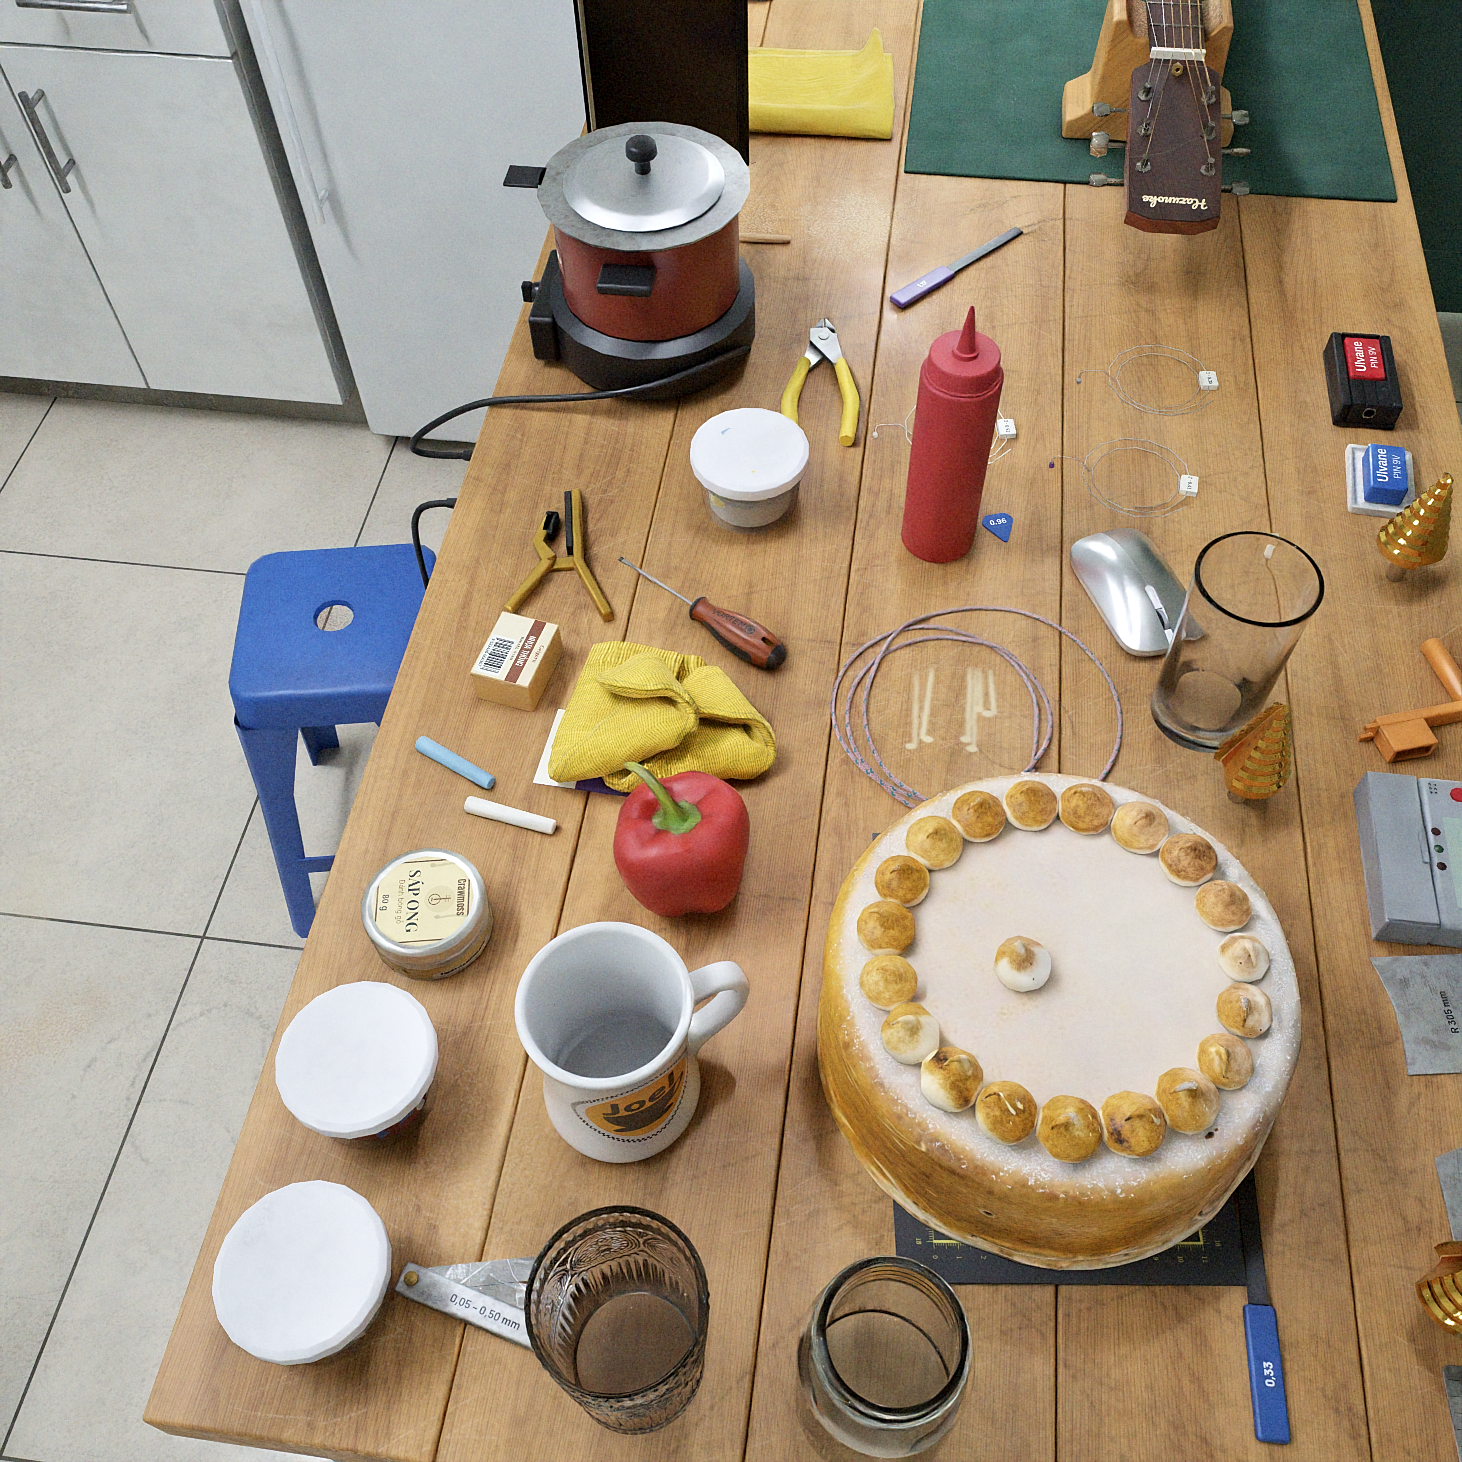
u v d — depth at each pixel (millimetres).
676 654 960
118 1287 1581
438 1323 735
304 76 1785
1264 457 1082
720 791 839
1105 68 1253
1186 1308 731
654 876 815
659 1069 689
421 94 1783
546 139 1809
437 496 2267
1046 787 777
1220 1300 733
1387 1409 703
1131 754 927
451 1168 780
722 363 1113
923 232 1244
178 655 2092
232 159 1909
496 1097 803
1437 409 1104
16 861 1897
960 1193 704
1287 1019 709
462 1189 774
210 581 2173
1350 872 874
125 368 2254
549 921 866
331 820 1923
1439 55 2101
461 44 1721
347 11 1707
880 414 1114
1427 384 1120
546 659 955
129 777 1970
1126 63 1246
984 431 925
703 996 735
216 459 2324
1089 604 1000
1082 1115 665
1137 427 1100
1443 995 825
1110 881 756
